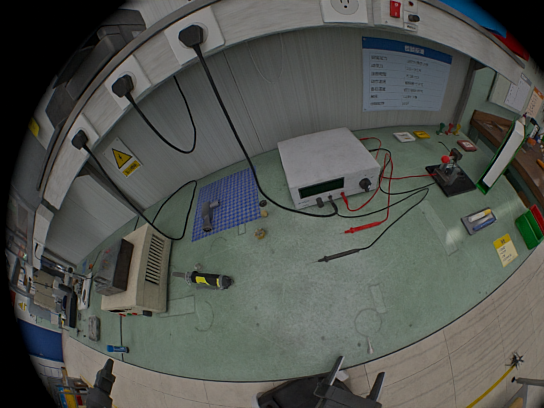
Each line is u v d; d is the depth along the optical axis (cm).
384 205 42.5
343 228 41.7
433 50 24.8
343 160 39.3
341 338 30.9
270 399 67.2
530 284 62.6
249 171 58.2
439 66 30.4
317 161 40.5
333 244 40.3
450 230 35.6
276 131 56.5
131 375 91.7
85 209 45.9
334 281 36.5
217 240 47.1
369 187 39.0
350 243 39.7
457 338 74.7
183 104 36.4
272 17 11.5
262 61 32.4
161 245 44.3
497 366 49.4
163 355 33.3
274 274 39.6
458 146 49.2
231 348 33.1
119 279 29.2
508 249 27.8
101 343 36.3
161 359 32.8
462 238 33.8
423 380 69.1
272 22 12.4
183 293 41.4
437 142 51.5
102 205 51.3
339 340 30.8
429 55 27.4
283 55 31.0
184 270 44.7
